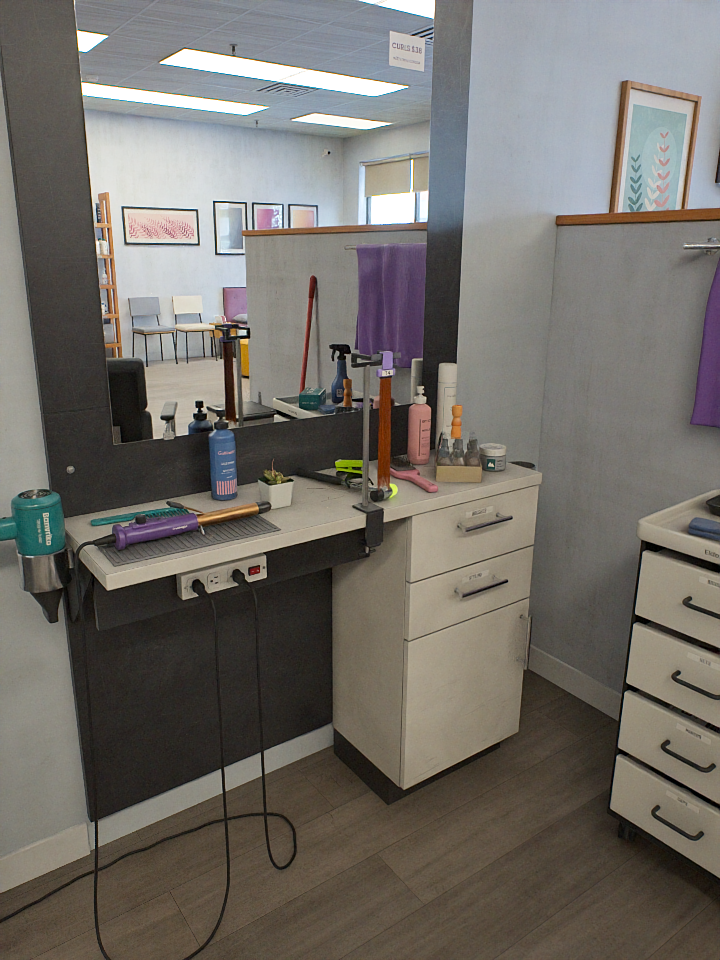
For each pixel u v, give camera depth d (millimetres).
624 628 2219
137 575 1283
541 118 2050
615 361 2097
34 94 1308
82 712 1647
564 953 1521
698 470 1943
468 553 1777
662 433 2012
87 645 1615
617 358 2090
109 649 1648
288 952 1520
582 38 2067
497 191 2021
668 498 2028
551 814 1899
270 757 2035
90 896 1649
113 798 1746
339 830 1842
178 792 1884
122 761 1736
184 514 1542
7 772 1608
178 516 1399
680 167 2442
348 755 2057
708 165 2545
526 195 2087
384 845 1796
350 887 1677
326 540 1711
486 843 1804
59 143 1350
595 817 1890
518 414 2287
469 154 1935
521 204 2084
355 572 1870
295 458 1814
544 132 2069
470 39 1817
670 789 1628
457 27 1787
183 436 1628
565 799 1952
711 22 2372
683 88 2370
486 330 2122
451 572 1759
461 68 1822
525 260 2146
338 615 1975
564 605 2400
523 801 1944
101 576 1274
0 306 1383
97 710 1667
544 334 2268
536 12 1951
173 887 1674
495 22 1882
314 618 1971
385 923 1587
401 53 1707
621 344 2072
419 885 1683
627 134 2254
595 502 2233
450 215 1911
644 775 1675
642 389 2040
